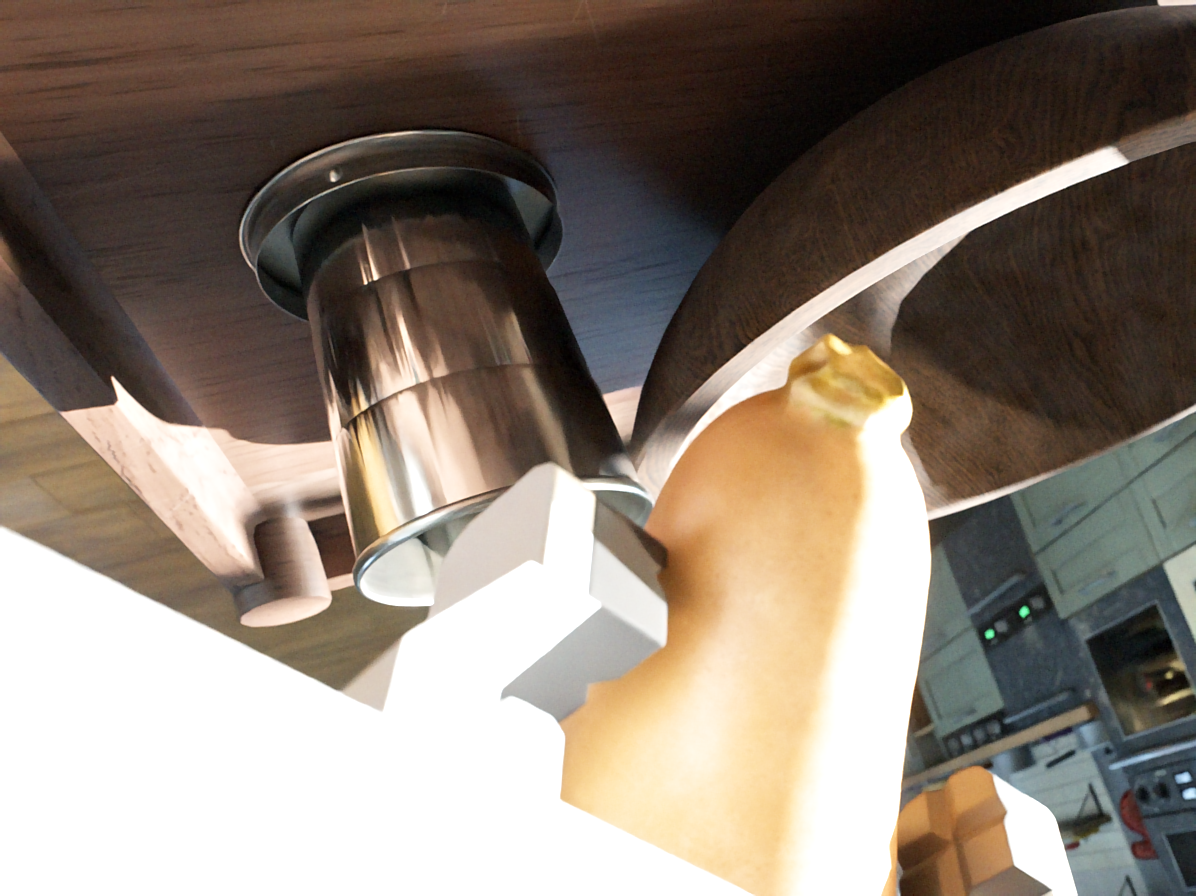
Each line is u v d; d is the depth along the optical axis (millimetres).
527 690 109
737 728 119
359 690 80
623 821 122
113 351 268
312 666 3202
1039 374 433
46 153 213
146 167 225
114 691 53
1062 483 3138
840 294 228
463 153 248
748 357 241
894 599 122
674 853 120
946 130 225
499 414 235
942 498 443
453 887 61
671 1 234
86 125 210
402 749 65
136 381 283
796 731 119
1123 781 4509
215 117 219
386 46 218
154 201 235
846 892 127
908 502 122
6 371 1466
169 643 57
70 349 235
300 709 61
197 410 316
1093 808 4801
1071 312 416
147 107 211
